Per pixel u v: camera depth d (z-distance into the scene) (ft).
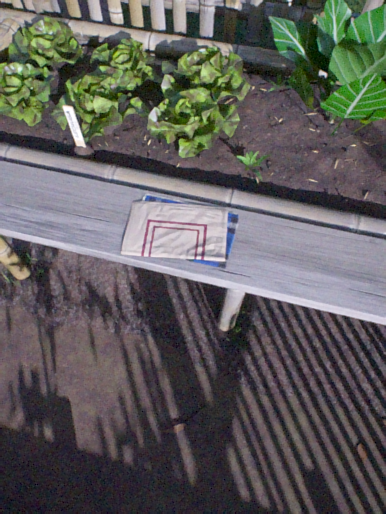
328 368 4.452
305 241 2.600
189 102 3.171
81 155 3.111
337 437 4.063
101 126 3.047
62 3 8.808
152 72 3.647
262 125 3.370
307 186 3.011
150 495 3.795
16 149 3.087
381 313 2.323
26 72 3.372
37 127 3.388
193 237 2.594
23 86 3.260
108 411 4.205
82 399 4.272
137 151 3.240
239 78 3.545
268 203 2.788
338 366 4.464
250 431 4.095
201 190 2.854
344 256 2.536
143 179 2.913
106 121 3.087
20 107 3.247
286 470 3.904
